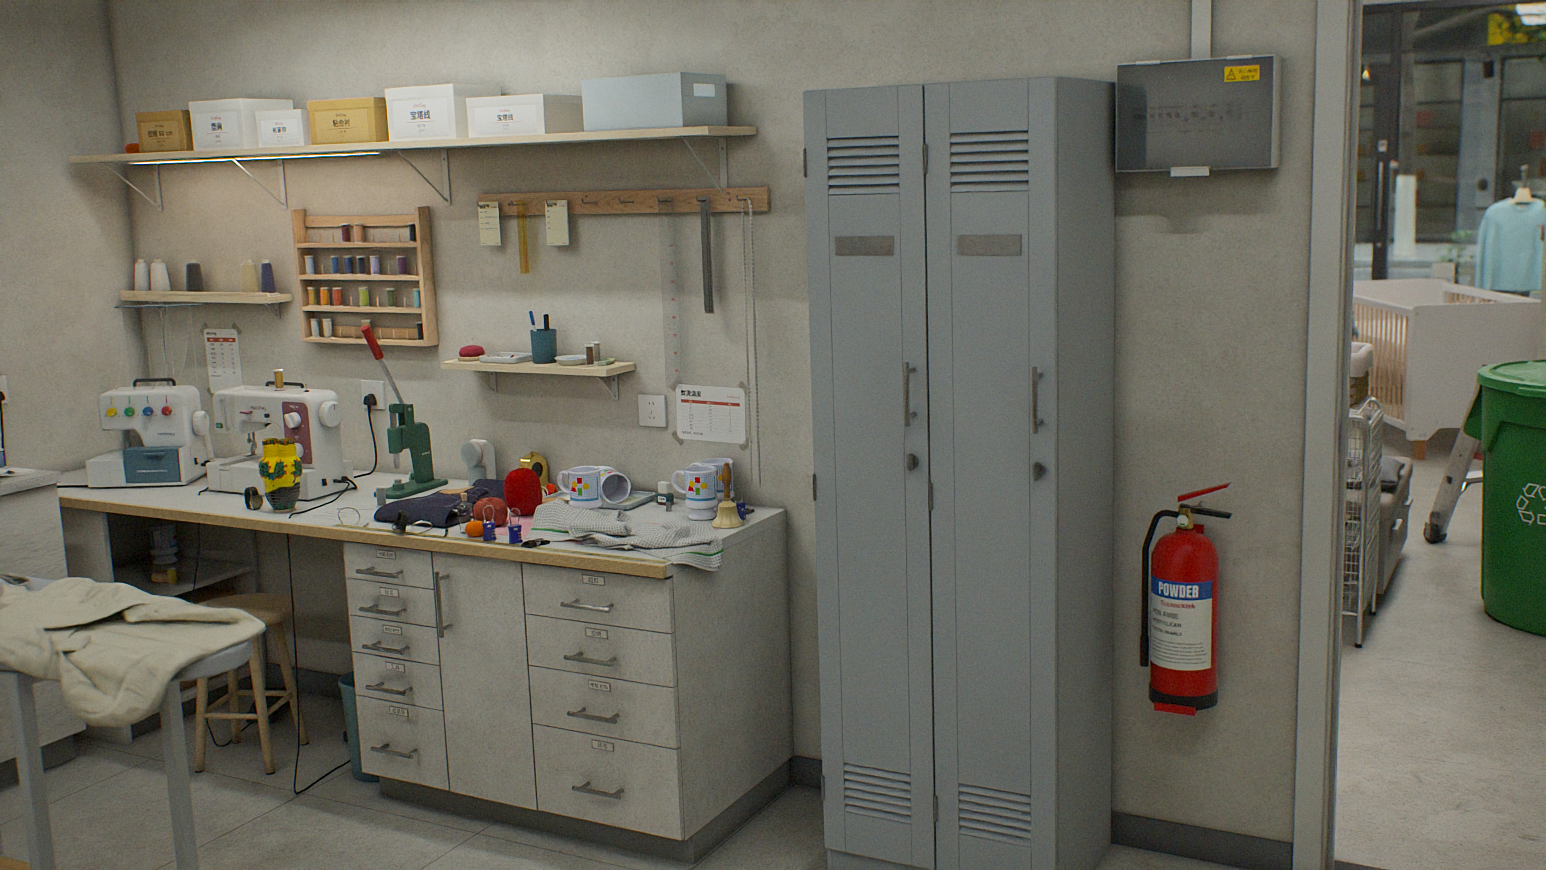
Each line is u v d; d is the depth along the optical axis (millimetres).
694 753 3532
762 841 3676
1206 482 3357
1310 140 3132
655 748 3490
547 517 3676
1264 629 3351
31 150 4549
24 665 2511
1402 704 4430
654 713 3474
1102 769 3491
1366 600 5017
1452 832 3601
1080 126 3074
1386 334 8079
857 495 3276
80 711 2455
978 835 3277
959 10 3442
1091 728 3388
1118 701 3543
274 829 3837
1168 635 3284
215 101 4298
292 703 4363
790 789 3975
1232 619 3381
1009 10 3387
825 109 3157
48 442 4652
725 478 3695
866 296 3185
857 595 3318
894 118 3087
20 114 4511
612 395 4063
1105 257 3288
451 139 3896
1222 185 3232
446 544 3661
